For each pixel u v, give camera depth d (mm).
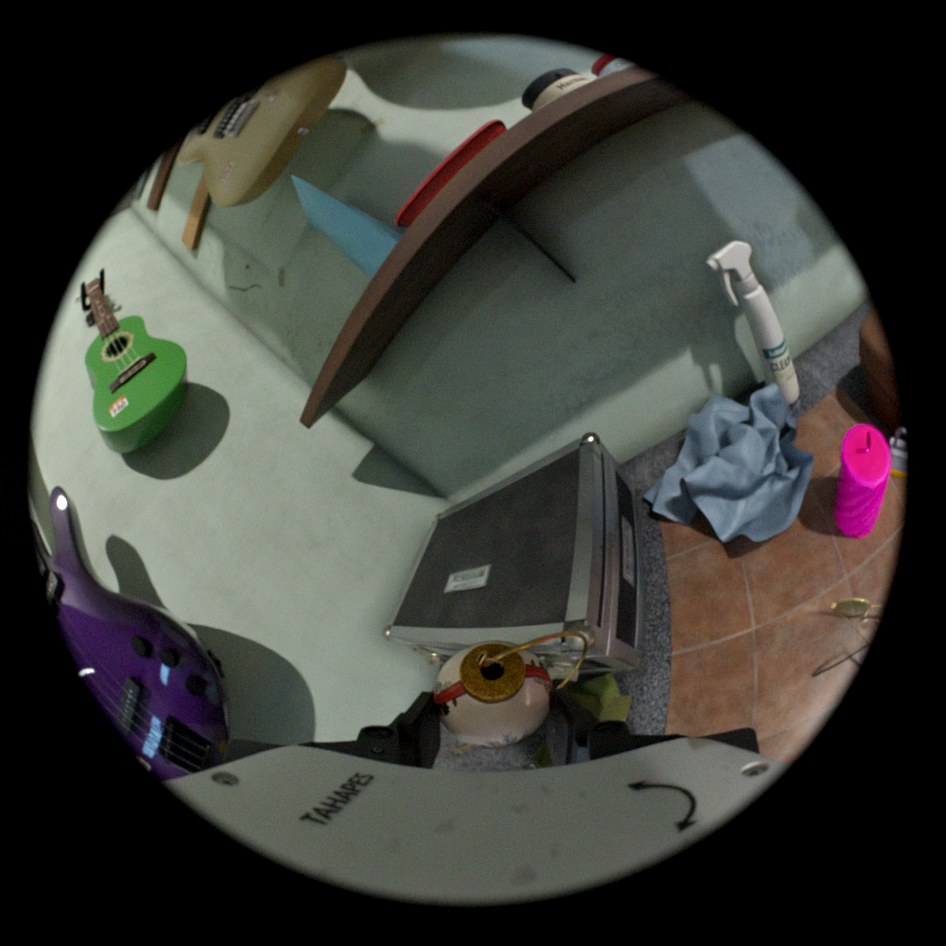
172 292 355
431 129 195
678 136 102
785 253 137
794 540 160
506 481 472
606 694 232
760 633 143
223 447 395
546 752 209
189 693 134
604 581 243
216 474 371
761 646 134
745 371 299
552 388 442
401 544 567
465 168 143
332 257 366
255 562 367
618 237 260
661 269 266
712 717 125
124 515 217
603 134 139
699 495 261
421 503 646
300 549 430
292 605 378
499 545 369
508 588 299
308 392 565
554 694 92
